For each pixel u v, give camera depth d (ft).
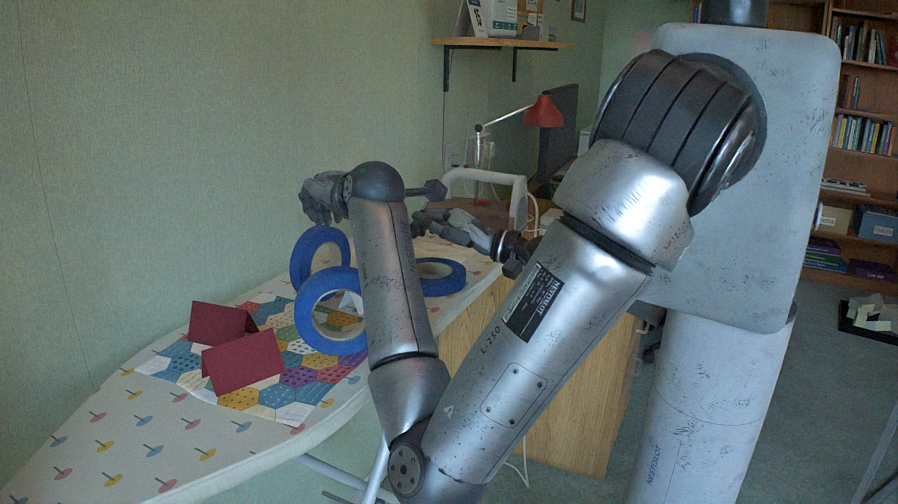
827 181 10.273
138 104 2.559
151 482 1.768
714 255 1.661
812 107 1.356
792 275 1.550
